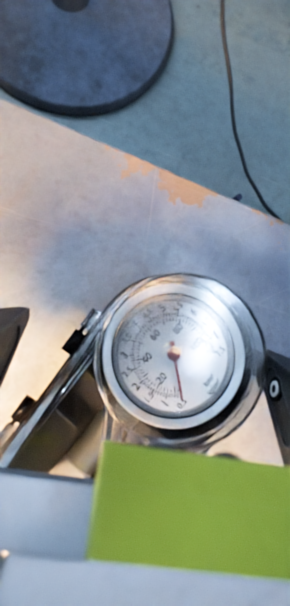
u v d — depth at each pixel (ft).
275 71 3.427
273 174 3.342
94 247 0.507
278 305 0.553
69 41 2.903
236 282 0.543
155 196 0.529
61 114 3.003
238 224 0.550
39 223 0.495
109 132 3.080
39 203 0.497
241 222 0.551
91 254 0.505
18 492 0.168
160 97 3.190
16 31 2.849
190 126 3.223
